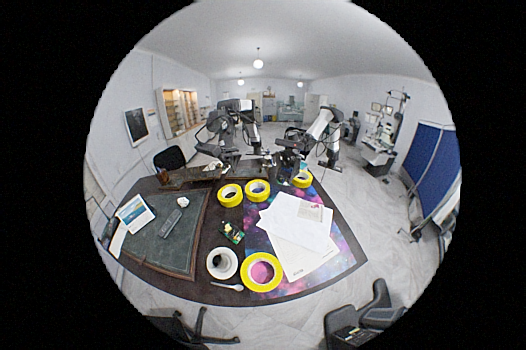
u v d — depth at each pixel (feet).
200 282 0.630
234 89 17.251
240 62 8.437
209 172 1.998
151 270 0.472
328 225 1.232
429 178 1.687
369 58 3.154
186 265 0.705
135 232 0.709
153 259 0.578
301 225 1.264
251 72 12.845
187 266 0.700
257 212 1.434
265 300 0.589
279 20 2.033
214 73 10.262
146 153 3.698
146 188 1.648
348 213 3.973
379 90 5.615
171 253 0.750
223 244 1.043
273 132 14.103
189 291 0.504
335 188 5.310
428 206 1.318
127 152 2.235
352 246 0.950
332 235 1.113
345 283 1.815
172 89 4.706
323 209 1.446
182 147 6.507
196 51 3.721
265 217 1.368
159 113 4.282
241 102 1.249
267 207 1.506
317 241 1.073
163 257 0.666
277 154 1.504
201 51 4.016
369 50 2.250
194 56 4.324
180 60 3.877
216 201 1.568
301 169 2.254
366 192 4.929
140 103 2.353
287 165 1.649
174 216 1.104
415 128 3.328
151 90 2.825
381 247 2.360
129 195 1.327
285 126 17.819
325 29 2.149
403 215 3.115
